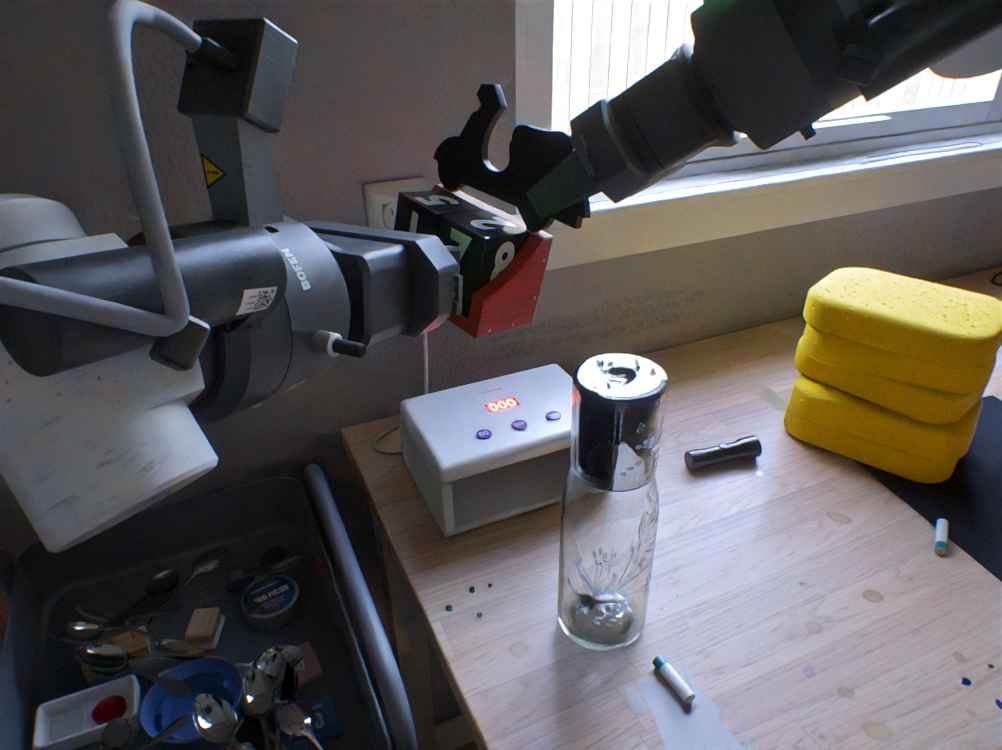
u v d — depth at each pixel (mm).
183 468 258
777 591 671
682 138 396
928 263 1275
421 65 757
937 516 753
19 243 247
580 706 571
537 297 527
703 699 575
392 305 389
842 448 836
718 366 1034
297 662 714
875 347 763
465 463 701
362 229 422
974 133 1236
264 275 279
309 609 791
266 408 864
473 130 522
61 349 212
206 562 837
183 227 309
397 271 387
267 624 759
